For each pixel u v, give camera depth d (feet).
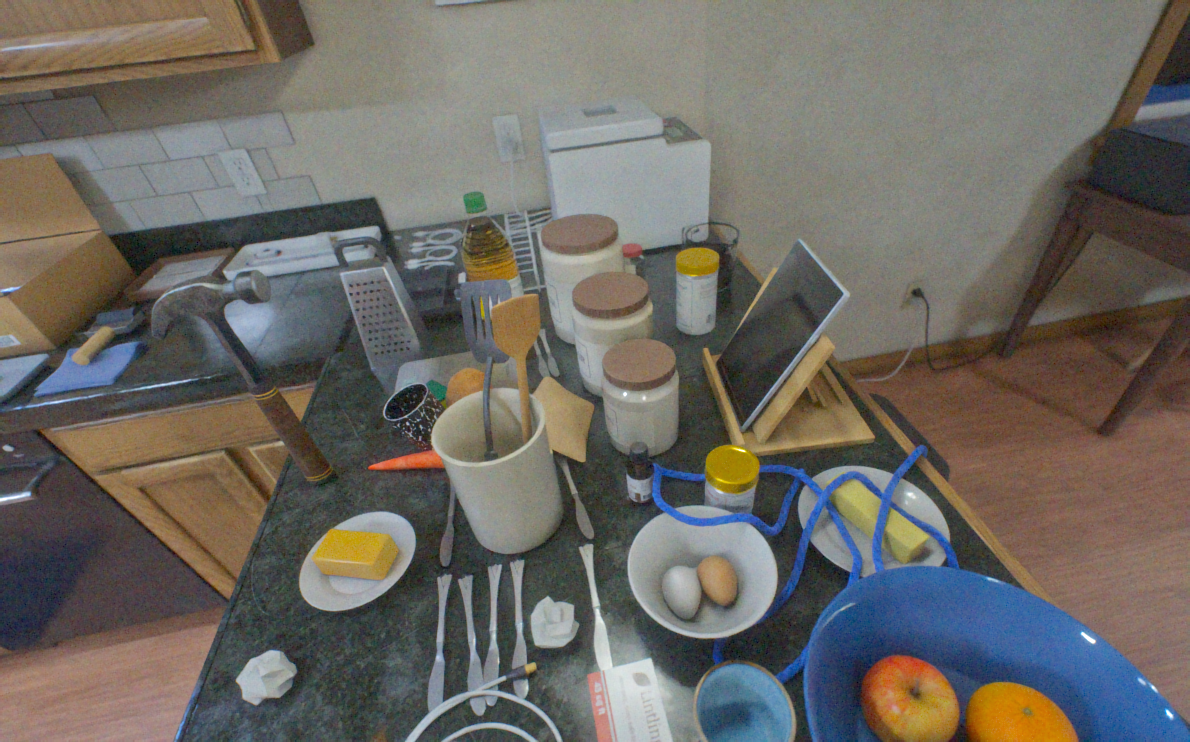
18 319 3.617
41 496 3.825
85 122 4.072
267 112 4.251
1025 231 6.464
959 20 4.803
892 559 1.993
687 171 3.857
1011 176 5.938
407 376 3.081
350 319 3.772
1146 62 5.329
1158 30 5.162
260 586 2.147
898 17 4.692
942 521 2.048
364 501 2.450
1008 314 7.320
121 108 4.070
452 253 4.472
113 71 3.176
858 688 1.637
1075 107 5.555
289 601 2.084
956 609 1.670
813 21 4.586
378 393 3.076
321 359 3.436
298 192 4.662
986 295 7.016
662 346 2.402
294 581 2.152
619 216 3.976
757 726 1.582
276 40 3.355
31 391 3.393
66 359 3.587
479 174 4.863
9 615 4.540
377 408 2.970
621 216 3.979
